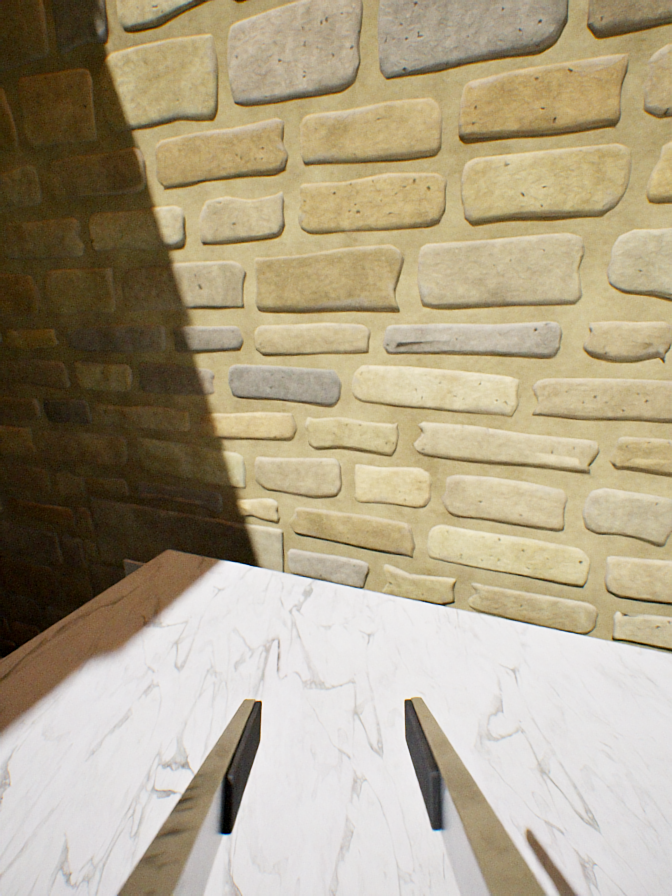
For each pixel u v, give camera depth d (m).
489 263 0.638
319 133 0.674
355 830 0.371
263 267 0.762
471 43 0.578
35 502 1.168
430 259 0.664
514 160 0.593
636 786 0.411
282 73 0.670
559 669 0.559
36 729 0.465
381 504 0.807
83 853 0.352
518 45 0.561
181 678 0.538
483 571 0.770
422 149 0.631
